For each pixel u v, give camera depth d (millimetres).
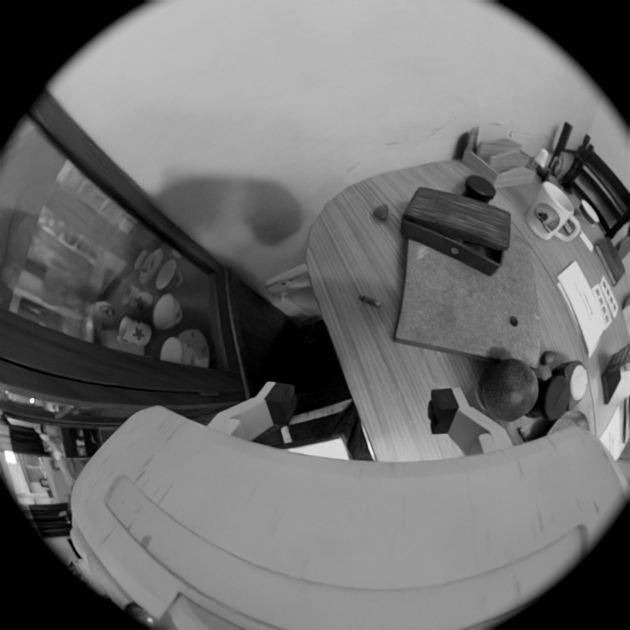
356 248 314
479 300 217
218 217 372
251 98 181
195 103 152
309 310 964
